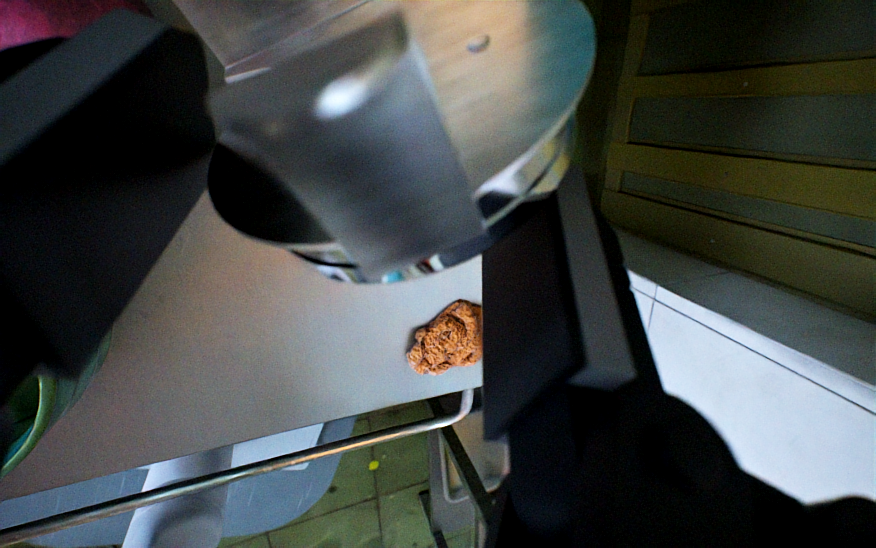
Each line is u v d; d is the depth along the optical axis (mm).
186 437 278
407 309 297
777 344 580
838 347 570
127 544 458
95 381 246
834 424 536
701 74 816
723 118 805
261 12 76
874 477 509
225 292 250
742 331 621
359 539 1318
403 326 301
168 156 52
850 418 519
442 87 54
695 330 694
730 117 793
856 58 619
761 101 741
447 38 61
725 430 676
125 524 688
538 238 53
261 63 77
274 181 54
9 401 218
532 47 52
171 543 462
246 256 246
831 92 638
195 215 229
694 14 830
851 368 528
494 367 57
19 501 618
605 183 1104
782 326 619
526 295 52
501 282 62
